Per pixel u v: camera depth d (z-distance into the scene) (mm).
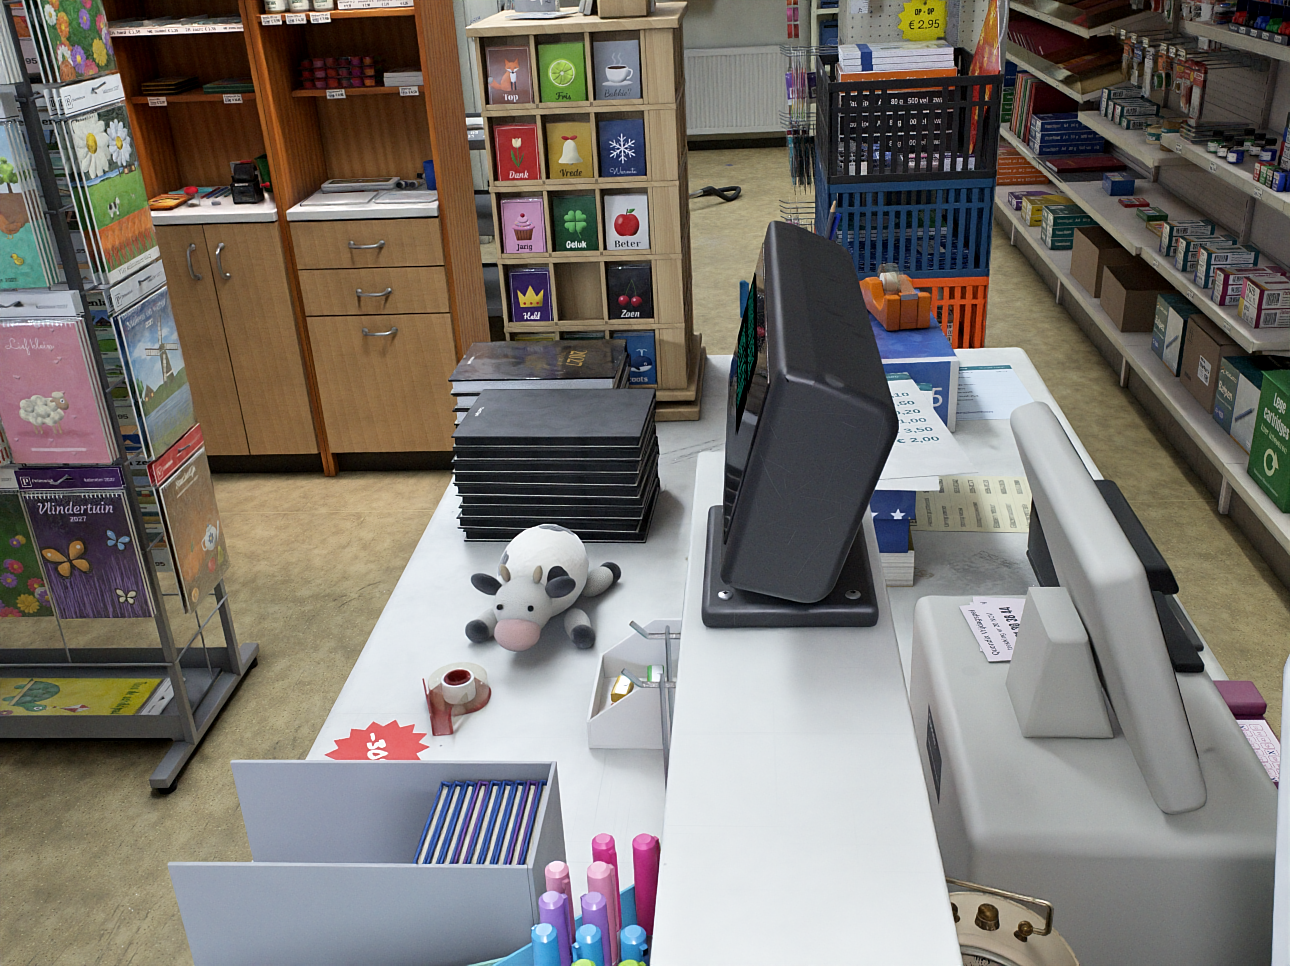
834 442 450
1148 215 4591
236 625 3300
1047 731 830
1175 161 4181
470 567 1351
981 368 1832
